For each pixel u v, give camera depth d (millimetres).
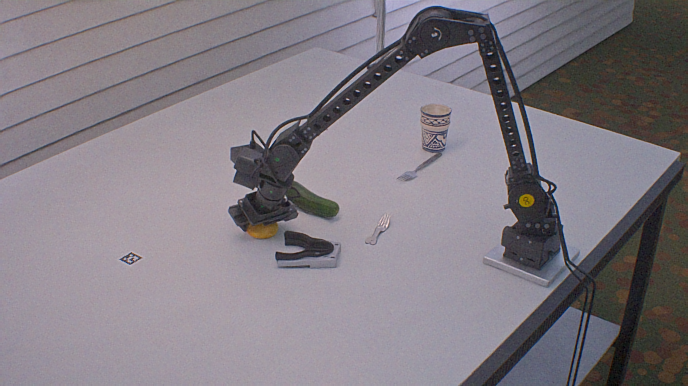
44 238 1898
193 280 1772
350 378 1515
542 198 1738
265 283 1768
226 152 2290
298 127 1778
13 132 2329
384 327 1646
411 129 2433
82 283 1750
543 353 2557
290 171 1775
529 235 1787
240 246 1889
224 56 2928
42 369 1505
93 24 2431
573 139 2398
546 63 5164
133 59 2607
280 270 1811
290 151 1752
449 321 1664
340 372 1529
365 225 1975
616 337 2627
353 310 1693
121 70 2579
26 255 1835
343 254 1868
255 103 2580
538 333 1673
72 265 1807
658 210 2393
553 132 2436
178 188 2114
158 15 2632
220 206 2040
